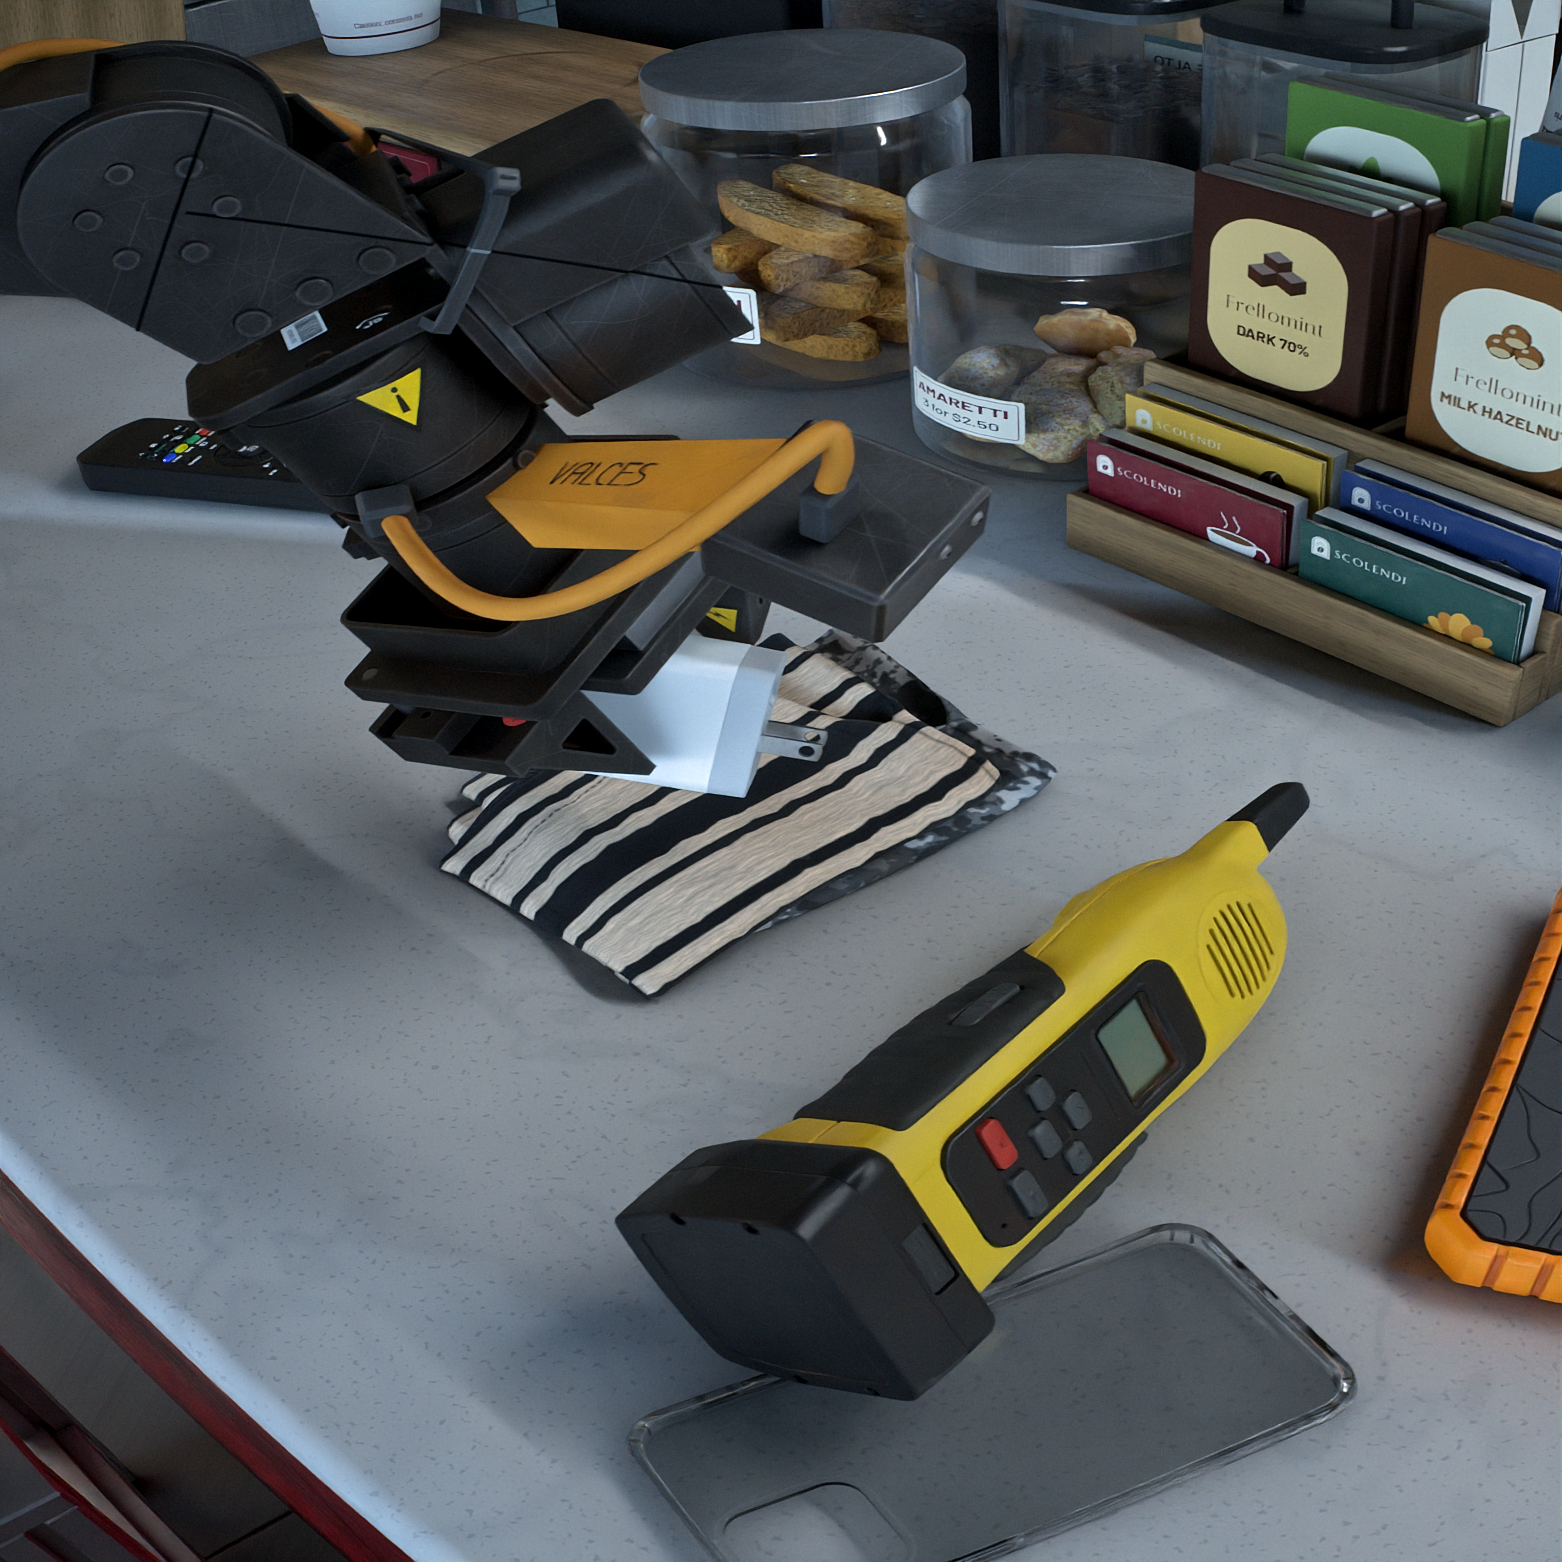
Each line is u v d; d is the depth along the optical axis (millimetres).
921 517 424
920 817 631
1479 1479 454
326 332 453
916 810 631
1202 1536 444
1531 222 669
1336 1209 527
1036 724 701
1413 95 680
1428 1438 465
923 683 691
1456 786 671
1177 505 744
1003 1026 488
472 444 468
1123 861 642
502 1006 592
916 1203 448
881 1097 468
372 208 406
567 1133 551
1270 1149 544
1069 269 754
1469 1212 498
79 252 390
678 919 596
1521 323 644
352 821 662
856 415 887
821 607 428
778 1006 592
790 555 417
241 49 2043
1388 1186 533
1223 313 731
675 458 450
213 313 412
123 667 738
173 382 941
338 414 447
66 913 625
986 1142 471
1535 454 676
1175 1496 453
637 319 453
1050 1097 489
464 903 629
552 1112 557
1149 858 643
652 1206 449
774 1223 424
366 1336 492
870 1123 462
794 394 905
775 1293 443
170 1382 1026
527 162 438
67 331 1002
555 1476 458
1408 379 723
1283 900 627
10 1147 542
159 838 655
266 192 395
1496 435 682
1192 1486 456
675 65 841
